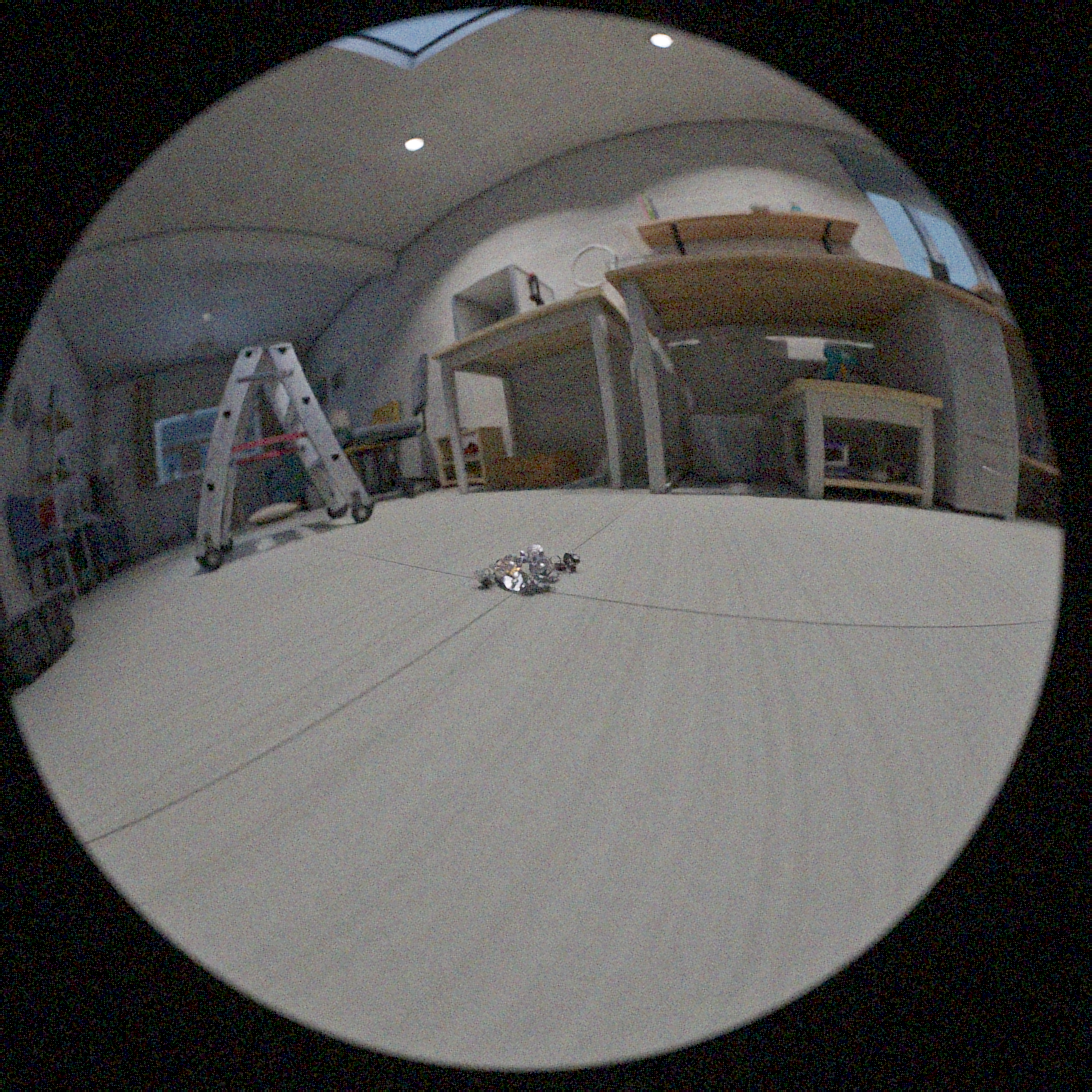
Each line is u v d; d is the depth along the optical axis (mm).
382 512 1318
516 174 1154
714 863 62
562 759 143
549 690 202
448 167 989
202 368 2145
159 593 502
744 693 155
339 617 342
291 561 659
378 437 1710
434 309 1955
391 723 177
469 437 2141
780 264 425
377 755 148
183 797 63
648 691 183
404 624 316
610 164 856
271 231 962
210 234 566
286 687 206
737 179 549
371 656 259
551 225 1260
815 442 582
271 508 1902
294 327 2628
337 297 2385
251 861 51
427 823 105
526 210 1278
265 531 1498
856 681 117
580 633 267
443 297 1873
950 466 272
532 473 1430
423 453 2471
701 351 1167
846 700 109
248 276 1325
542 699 194
